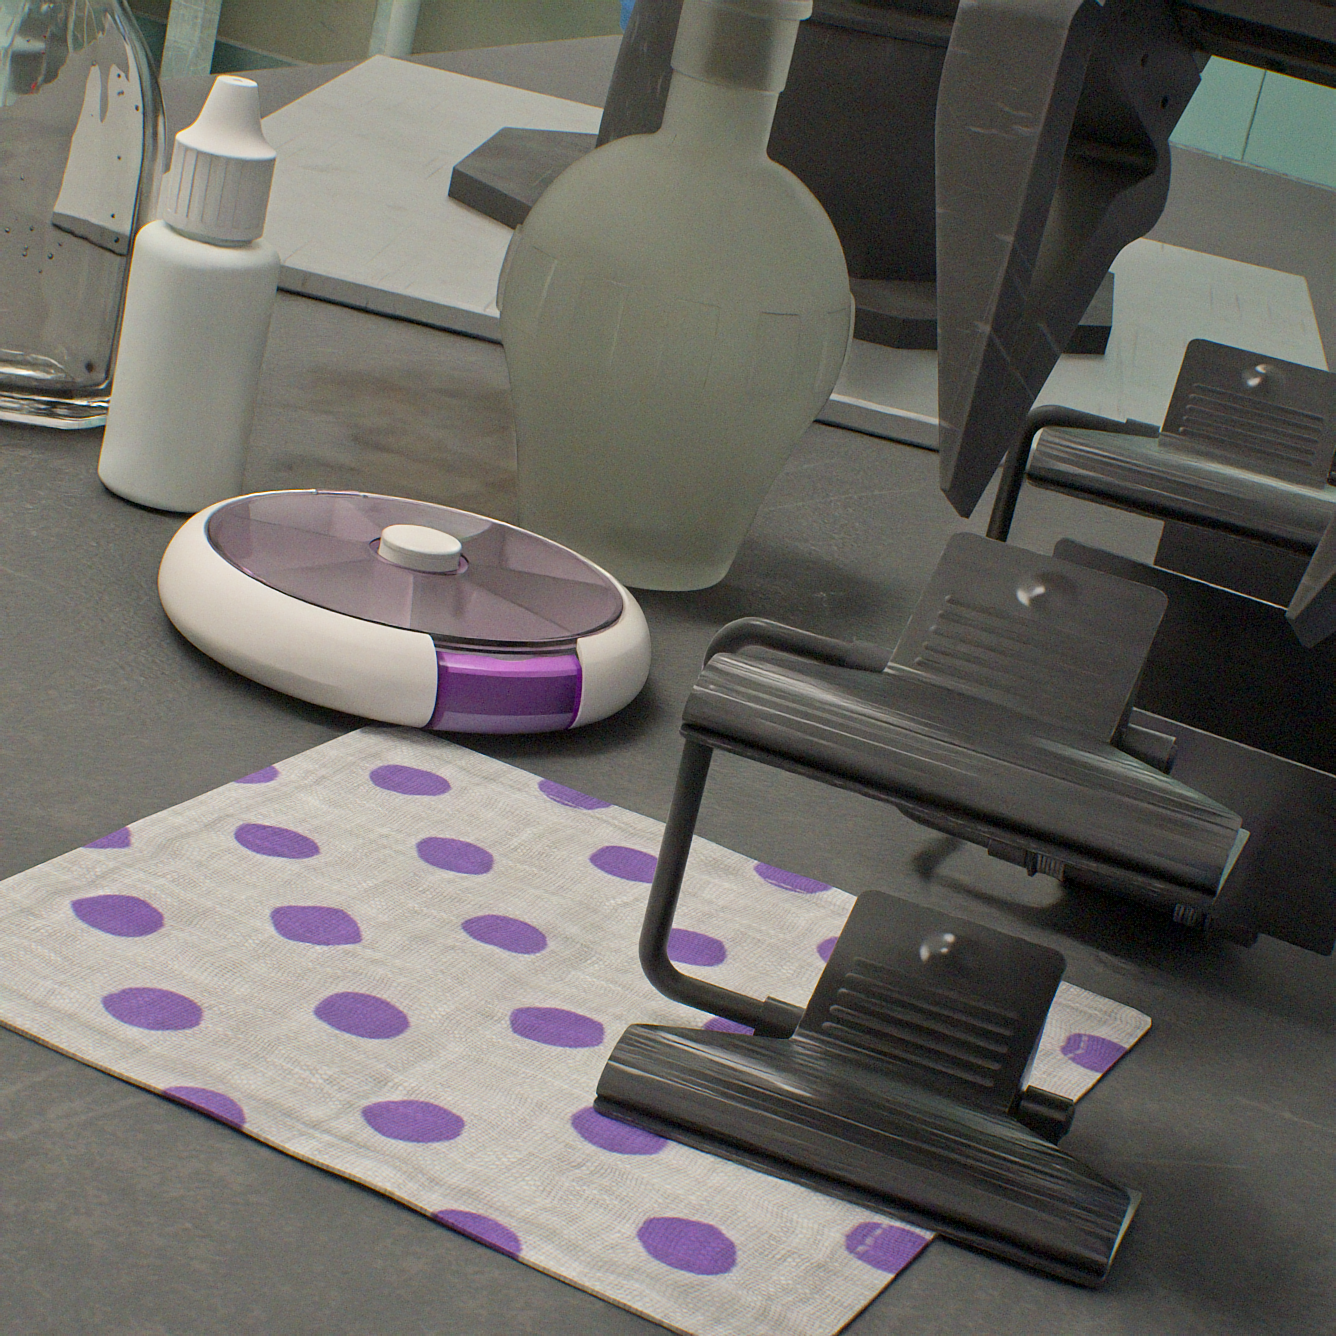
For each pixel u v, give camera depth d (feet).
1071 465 2.056
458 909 1.726
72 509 2.219
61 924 1.612
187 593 1.987
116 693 1.923
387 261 2.969
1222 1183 1.627
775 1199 1.504
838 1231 1.488
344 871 1.744
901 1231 1.501
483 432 2.614
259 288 2.213
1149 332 3.403
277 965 1.620
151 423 2.226
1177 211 4.329
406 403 2.646
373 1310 1.346
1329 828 1.785
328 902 1.700
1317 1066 1.788
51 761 1.808
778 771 2.037
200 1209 1.392
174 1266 1.345
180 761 1.847
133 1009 1.544
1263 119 5.606
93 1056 1.492
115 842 1.717
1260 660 1.975
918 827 1.998
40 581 2.073
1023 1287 1.483
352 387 2.656
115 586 2.094
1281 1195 1.628
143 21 17.303
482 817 1.856
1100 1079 1.711
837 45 3.135
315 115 3.535
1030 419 2.155
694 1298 1.404
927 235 3.226
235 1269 1.353
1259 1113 1.714
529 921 1.731
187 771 1.836
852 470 2.747
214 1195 1.406
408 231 3.103
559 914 1.749
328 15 16.849
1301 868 1.801
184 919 1.648
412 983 1.629
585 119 3.863
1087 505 2.805
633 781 1.968
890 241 3.200
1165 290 3.639
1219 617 1.977
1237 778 1.798
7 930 1.594
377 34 16.461
